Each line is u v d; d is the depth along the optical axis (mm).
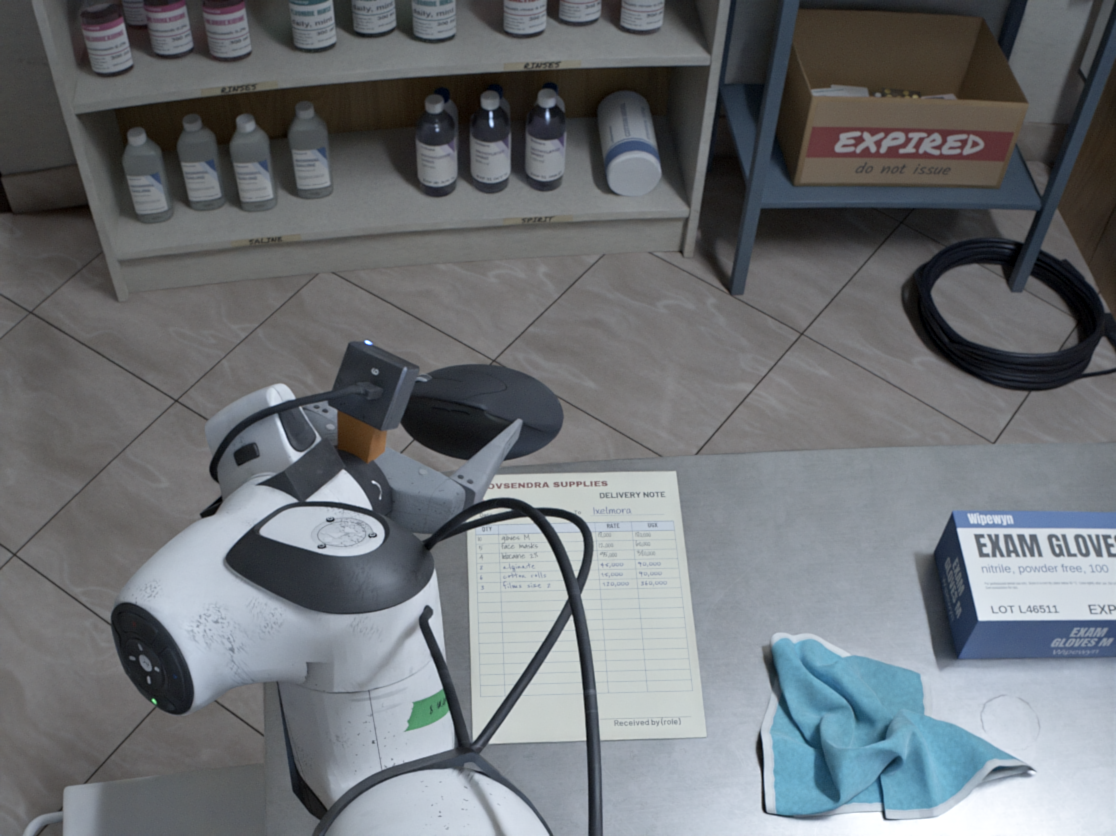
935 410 2343
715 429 2316
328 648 700
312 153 2282
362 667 708
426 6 1999
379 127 2464
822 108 2116
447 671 624
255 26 2101
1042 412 2348
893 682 1232
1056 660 1254
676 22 2105
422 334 2401
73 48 2025
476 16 2106
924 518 1318
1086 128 2094
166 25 1997
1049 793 1198
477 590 1276
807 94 2114
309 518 722
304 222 2360
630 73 2395
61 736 2072
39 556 2207
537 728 1218
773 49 1954
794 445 2304
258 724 2080
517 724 1219
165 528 2228
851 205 2273
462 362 2374
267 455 790
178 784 1708
